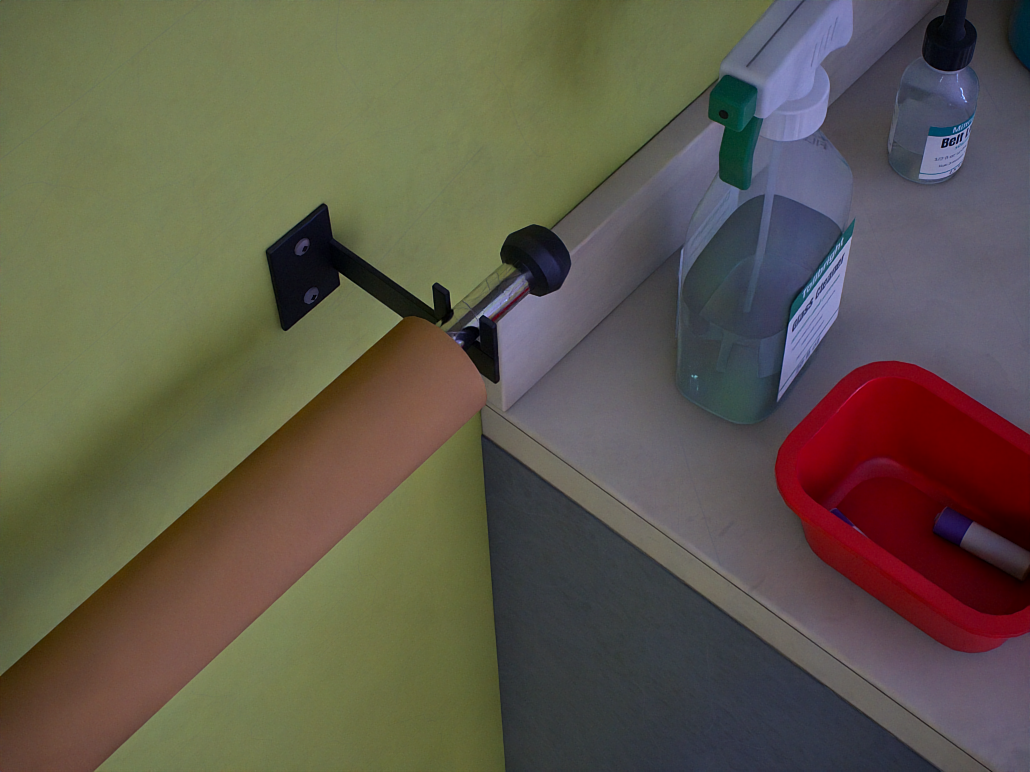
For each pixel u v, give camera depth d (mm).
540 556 1066
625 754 1178
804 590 913
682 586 962
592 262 956
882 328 1000
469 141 834
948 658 891
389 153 788
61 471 732
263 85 695
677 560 947
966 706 876
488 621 1179
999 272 1019
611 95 914
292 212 757
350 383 721
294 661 992
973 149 1069
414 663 1123
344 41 719
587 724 1190
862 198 1051
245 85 687
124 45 624
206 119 680
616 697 1126
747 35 784
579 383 986
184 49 649
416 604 1076
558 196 930
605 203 950
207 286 739
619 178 959
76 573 780
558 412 976
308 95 721
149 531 807
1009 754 862
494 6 788
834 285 942
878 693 890
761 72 770
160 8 628
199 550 680
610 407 977
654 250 1009
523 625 1155
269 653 963
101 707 655
